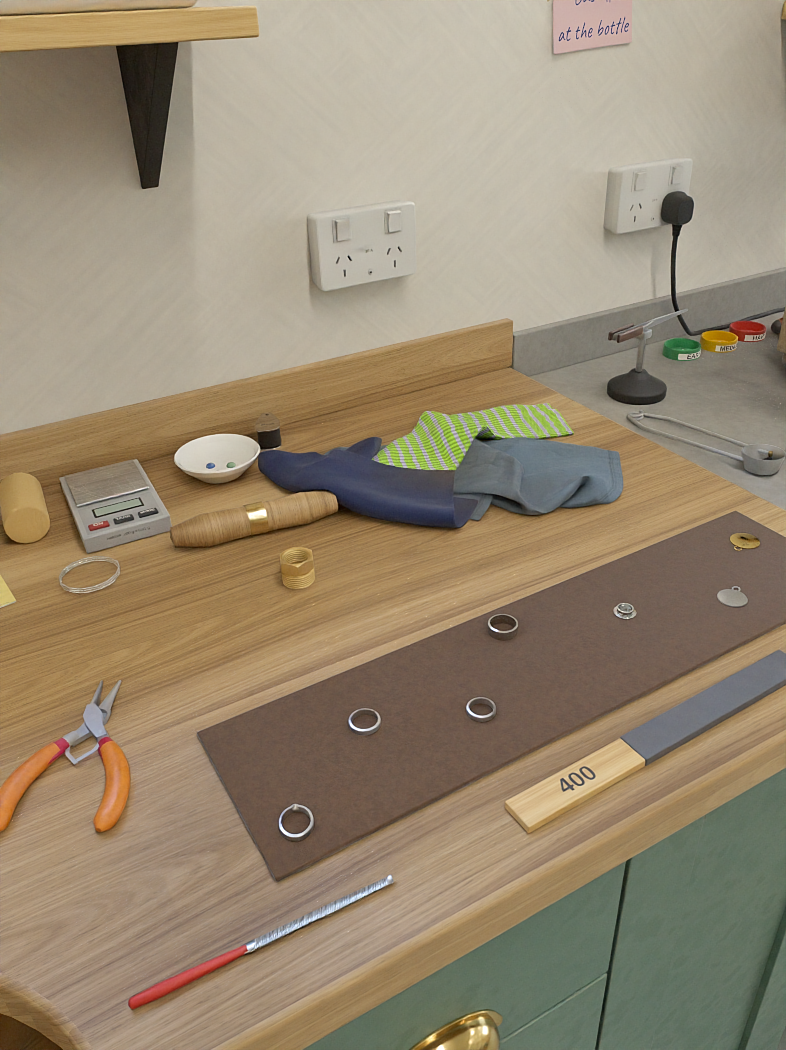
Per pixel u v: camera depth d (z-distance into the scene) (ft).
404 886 1.492
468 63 2.903
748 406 3.275
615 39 3.132
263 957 1.390
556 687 1.884
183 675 1.980
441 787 1.658
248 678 1.963
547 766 1.710
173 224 2.660
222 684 1.949
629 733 1.749
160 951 1.405
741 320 4.048
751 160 3.748
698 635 2.017
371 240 2.924
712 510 2.516
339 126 2.781
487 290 3.361
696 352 3.684
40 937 1.434
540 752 1.742
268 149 2.702
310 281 2.973
